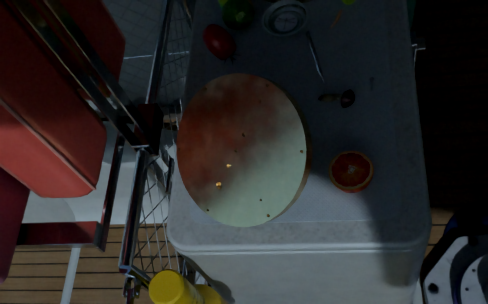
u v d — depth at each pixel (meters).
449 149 1.550
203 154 0.900
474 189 1.479
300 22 1.068
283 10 1.093
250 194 0.855
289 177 0.816
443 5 1.796
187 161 0.919
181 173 0.928
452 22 1.756
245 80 0.847
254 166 0.848
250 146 0.850
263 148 0.837
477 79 1.638
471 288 1.252
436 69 1.686
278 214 0.832
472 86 1.630
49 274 2.207
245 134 0.862
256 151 0.844
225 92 0.869
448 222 1.449
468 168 1.511
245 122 0.852
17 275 2.237
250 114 0.846
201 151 0.902
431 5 1.807
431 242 1.437
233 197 0.873
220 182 0.885
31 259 2.259
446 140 1.566
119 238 1.931
